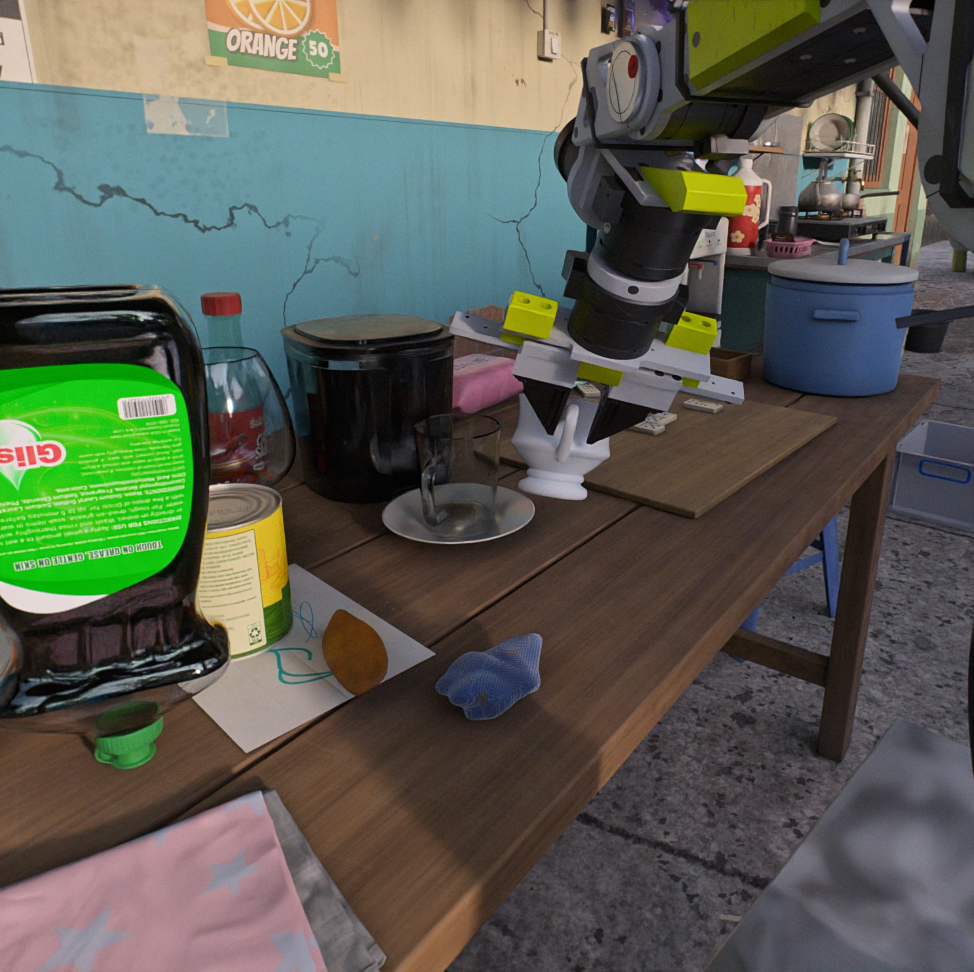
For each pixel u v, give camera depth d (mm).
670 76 366
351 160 1752
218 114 1479
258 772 412
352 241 1796
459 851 366
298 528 693
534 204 2333
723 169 450
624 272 474
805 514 740
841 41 291
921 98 219
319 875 344
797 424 982
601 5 2436
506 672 462
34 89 1225
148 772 411
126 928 317
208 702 463
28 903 325
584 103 449
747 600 603
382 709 461
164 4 1367
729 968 318
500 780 409
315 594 583
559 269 2503
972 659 259
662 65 373
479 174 2109
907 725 461
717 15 316
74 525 353
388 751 428
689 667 523
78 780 404
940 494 2334
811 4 264
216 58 1458
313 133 1658
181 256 1470
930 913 343
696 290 2724
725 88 349
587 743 437
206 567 477
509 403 1080
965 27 198
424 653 514
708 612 570
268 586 504
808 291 1109
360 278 1836
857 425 1010
